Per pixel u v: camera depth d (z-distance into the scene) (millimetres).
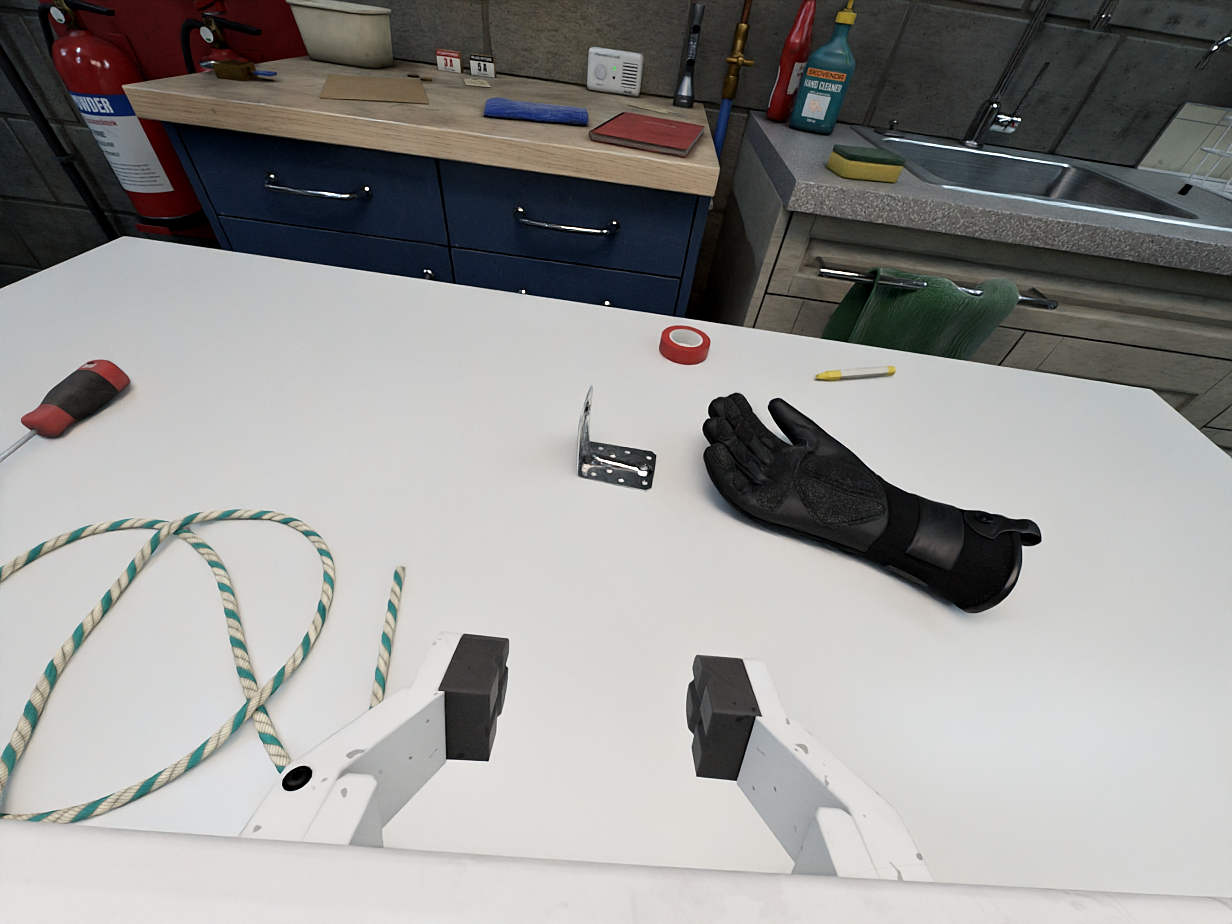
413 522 375
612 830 251
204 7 968
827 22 993
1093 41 975
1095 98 1038
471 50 1076
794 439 450
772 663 324
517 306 635
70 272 582
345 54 957
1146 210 880
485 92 914
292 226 836
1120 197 932
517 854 240
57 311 522
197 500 368
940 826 267
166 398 444
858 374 585
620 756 275
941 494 461
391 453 424
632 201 761
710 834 254
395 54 1092
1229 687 346
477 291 653
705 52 1044
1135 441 562
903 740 297
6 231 1481
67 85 1035
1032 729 310
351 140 699
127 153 1124
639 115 844
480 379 514
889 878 63
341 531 362
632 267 836
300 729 268
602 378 539
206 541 344
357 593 329
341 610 319
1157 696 336
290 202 807
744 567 377
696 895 53
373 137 693
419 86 875
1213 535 460
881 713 308
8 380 439
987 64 1016
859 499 383
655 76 1080
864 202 689
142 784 238
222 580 318
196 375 471
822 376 575
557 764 269
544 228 761
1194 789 294
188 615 306
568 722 285
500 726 280
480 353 549
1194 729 321
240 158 765
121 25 1081
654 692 303
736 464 407
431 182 766
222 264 634
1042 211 705
